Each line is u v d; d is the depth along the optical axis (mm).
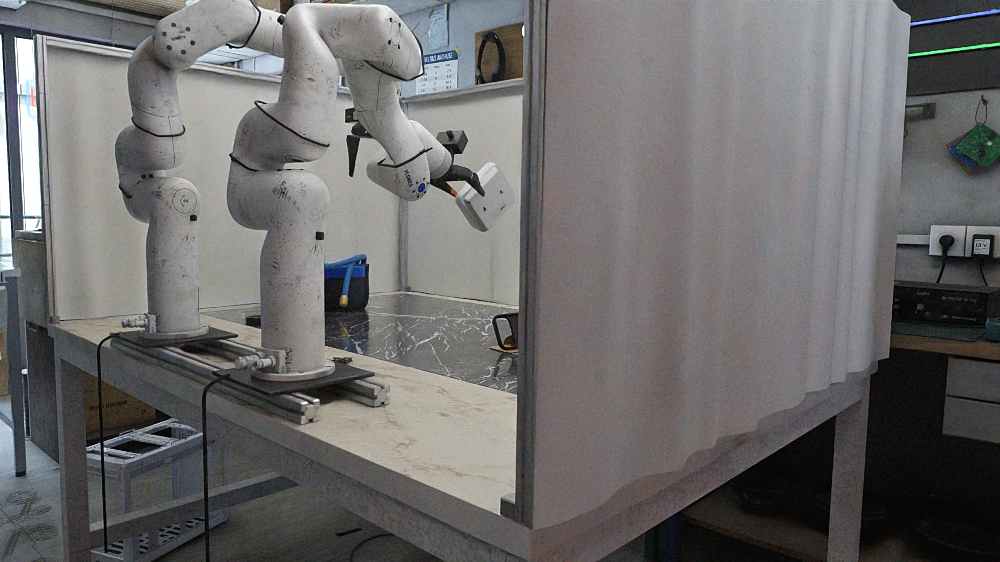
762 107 891
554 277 613
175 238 1330
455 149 1534
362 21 1066
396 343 1508
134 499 2496
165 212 1312
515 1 2989
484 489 719
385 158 1387
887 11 1257
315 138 1030
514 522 646
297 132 1017
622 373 711
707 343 842
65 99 1718
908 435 2064
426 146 1402
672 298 757
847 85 1132
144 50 1318
